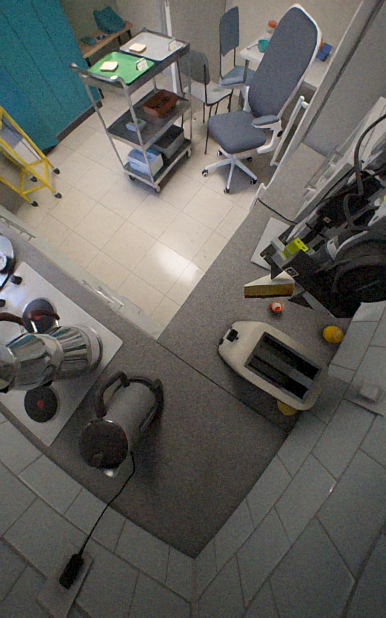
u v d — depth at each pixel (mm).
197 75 1085
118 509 467
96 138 1746
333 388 469
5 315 334
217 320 556
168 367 534
